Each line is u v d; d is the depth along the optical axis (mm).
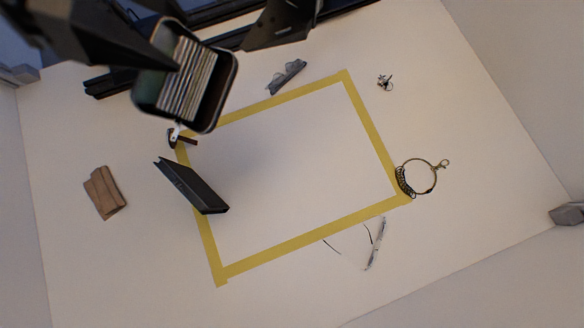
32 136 600
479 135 596
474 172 575
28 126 606
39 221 554
